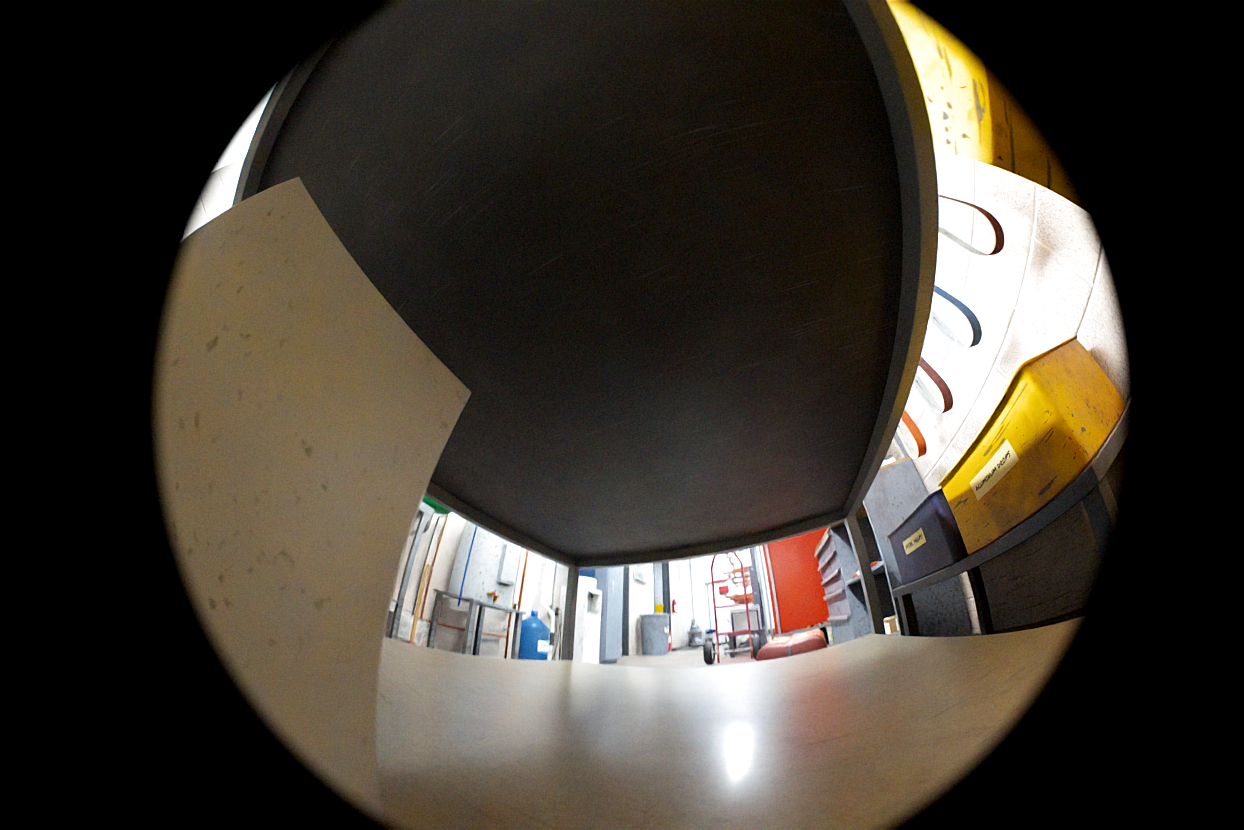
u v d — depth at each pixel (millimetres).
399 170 186
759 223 268
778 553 2439
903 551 620
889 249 259
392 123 136
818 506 847
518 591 2140
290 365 67
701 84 156
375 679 55
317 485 73
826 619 1817
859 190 214
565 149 211
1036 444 150
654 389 461
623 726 240
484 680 363
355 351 105
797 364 417
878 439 523
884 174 188
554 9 78
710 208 261
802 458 617
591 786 93
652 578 5030
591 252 302
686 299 347
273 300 55
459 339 381
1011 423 208
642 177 238
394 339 132
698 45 120
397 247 261
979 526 284
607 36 114
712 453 592
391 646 341
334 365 92
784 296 335
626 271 320
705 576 6465
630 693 436
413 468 128
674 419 514
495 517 901
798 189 231
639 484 687
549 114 179
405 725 98
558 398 476
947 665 123
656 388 460
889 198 209
